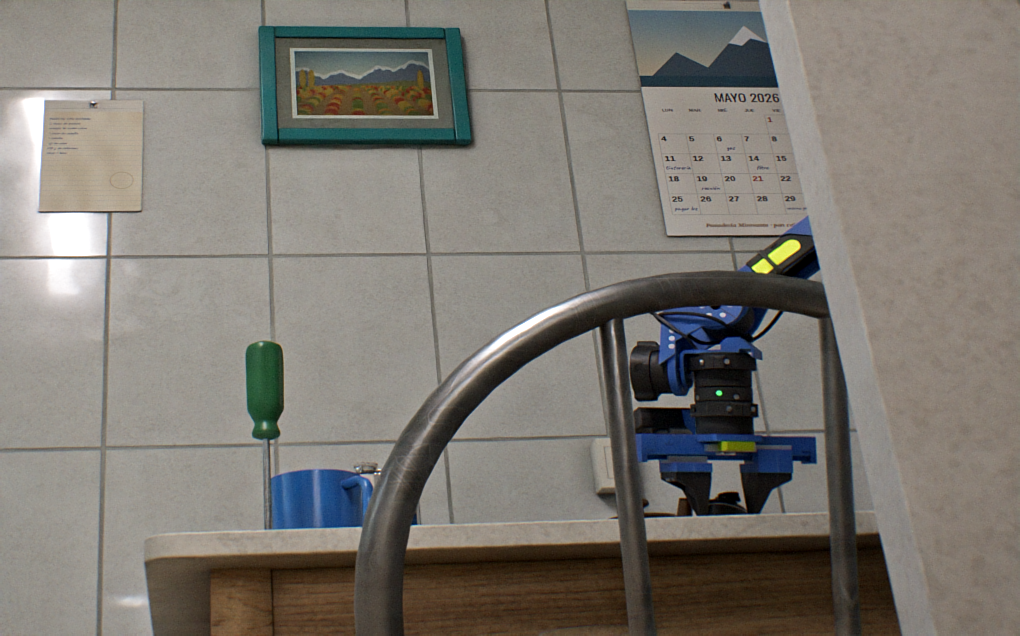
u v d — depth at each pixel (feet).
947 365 2.194
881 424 2.166
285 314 7.162
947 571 2.043
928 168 2.359
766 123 7.978
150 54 7.812
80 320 7.039
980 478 2.110
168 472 6.720
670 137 7.870
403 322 7.204
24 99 7.600
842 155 2.366
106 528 6.566
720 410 5.503
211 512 6.649
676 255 7.542
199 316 7.110
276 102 7.671
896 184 2.343
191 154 7.542
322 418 6.922
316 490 4.807
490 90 7.925
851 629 3.059
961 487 2.102
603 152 7.801
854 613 3.070
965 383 2.181
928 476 2.109
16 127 7.515
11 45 7.752
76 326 7.022
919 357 2.199
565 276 7.418
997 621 2.011
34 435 6.740
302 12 8.044
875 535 4.425
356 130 7.636
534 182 7.667
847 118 2.400
